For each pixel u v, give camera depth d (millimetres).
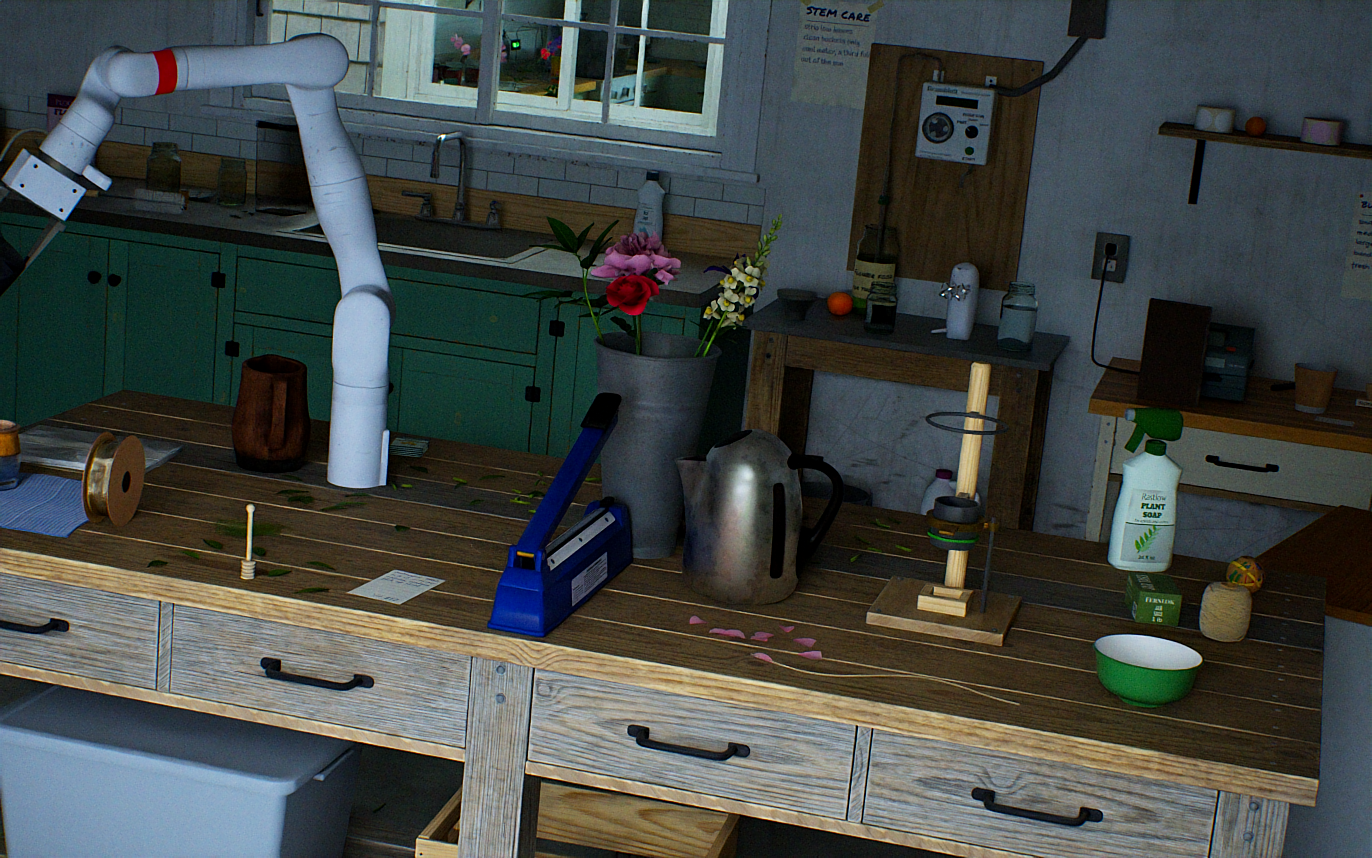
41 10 7011
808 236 6541
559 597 3341
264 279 6333
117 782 3860
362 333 3885
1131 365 6285
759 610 3495
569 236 3664
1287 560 4486
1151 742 3095
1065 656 3415
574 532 3479
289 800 3817
